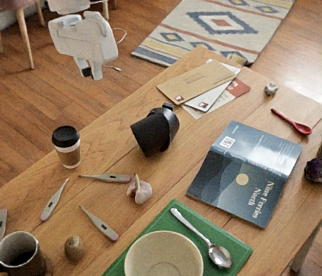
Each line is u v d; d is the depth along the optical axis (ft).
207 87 4.294
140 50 8.763
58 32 3.034
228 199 3.389
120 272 3.009
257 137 3.804
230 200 3.382
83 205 3.409
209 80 4.369
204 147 3.800
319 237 5.930
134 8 9.907
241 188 3.436
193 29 9.272
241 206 3.344
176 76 4.455
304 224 3.271
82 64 3.048
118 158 3.727
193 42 8.956
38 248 2.801
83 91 8.008
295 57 8.617
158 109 3.684
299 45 8.883
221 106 4.147
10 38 9.170
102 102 7.802
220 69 4.490
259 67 8.419
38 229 3.269
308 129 3.879
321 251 5.789
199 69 4.502
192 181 3.508
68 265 3.070
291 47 8.841
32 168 3.665
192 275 2.885
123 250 3.144
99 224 3.254
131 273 2.865
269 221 3.292
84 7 2.754
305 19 9.522
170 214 3.320
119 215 3.343
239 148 3.666
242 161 3.527
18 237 2.913
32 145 7.125
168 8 9.890
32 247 2.997
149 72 8.356
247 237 3.203
